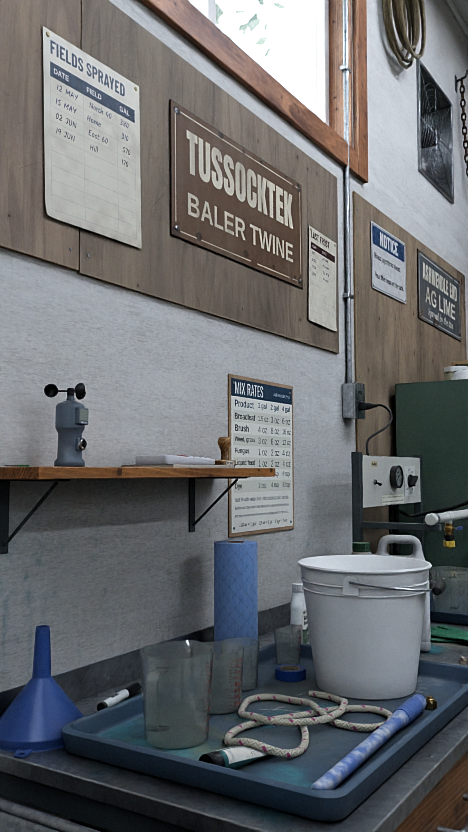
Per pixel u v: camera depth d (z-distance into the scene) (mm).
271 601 2088
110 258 1572
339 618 1388
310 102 2758
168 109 1766
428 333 3312
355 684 1382
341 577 1380
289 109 2261
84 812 1072
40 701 1192
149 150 1699
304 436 2298
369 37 2881
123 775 1058
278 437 2152
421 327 3236
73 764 1099
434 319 3375
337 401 2509
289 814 937
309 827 903
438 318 3425
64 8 1491
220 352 1925
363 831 894
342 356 2558
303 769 1061
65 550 1442
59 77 1465
